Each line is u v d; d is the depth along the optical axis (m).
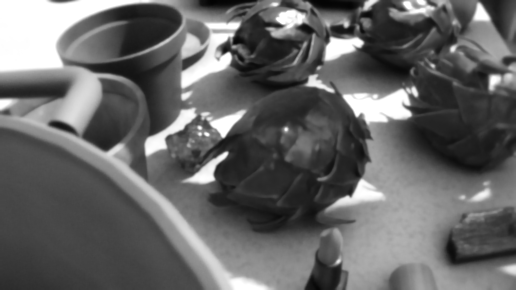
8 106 0.315
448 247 0.308
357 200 0.357
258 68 0.448
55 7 0.499
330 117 0.288
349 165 0.290
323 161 0.283
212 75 0.514
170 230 0.091
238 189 0.299
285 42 0.429
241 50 0.439
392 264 0.309
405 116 0.435
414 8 0.439
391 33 0.451
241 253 0.326
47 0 0.221
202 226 0.348
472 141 0.333
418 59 0.461
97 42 0.443
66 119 0.136
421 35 0.440
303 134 0.282
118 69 0.360
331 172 0.277
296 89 0.314
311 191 0.290
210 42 0.576
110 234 0.117
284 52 0.432
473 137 0.331
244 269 0.315
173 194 0.375
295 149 0.281
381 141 0.409
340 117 0.291
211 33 0.550
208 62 0.537
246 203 0.318
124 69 0.361
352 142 0.290
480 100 0.324
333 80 0.490
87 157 0.110
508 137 0.320
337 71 0.504
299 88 0.314
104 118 0.352
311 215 0.349
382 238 0.327
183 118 0.455
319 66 0.514
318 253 0.249
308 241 0.330
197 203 0.366
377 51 0.473
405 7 0.437
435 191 0.358
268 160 0.287
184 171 0.396
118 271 0.123
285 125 0.286
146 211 0.097
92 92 0.150
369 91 0.470
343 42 0.555
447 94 0.340
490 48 0.529
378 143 0.407
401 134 0.415
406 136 0.412
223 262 0.321
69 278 0.146
